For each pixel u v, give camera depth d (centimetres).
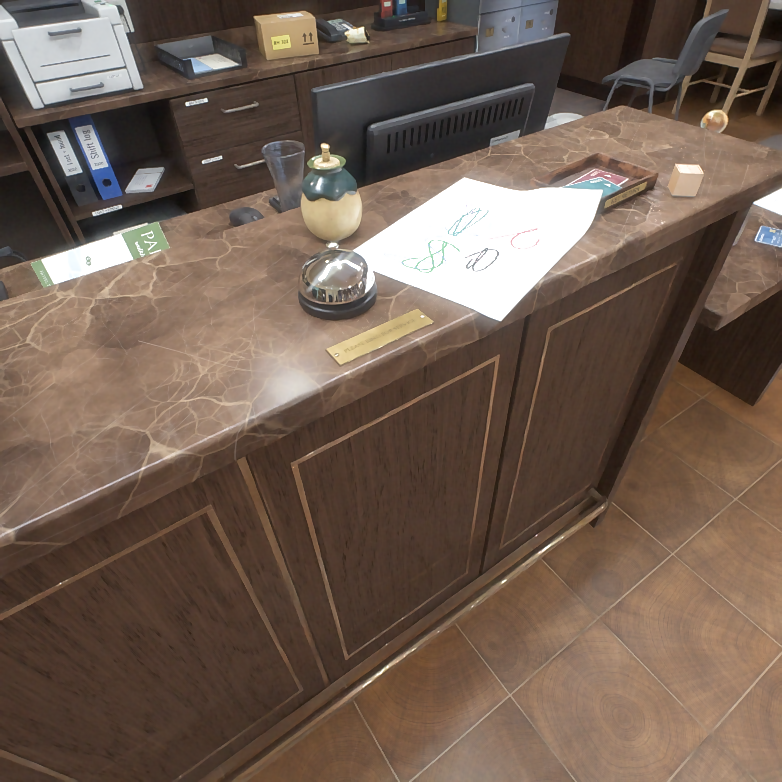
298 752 119.6
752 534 154.5
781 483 166.7
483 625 138.4
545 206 69.7
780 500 162.3
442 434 80.0
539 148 85.5
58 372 49.7
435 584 116.6
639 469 172.4
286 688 102.4
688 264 96.0
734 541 153.1
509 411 90.3
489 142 91.2
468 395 77.8
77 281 61.1
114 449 42.6
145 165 234.1
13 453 42.6
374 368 49.5
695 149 83.0
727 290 106.5
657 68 340.3
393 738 120.9
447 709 124.8
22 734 63.7
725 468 171.6
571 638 135.3
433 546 103.4
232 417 44.7
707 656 131.2
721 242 91.1
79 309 57.0
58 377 49.1
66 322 55.4
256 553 70.1
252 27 235.1
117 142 231.2
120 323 54.9
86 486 40.0
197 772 101.1
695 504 162.3
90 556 53.5
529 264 60.2
